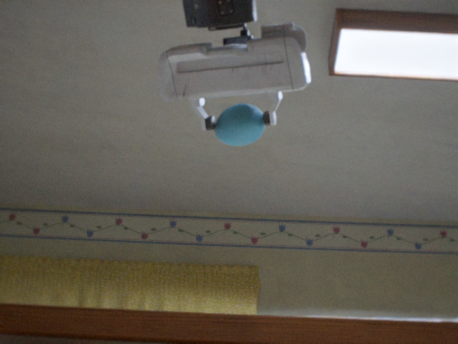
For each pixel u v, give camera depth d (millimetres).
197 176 3534
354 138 3281
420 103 3091
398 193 3589
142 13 2761
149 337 935
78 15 2776
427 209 3686
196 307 3427
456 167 3417
